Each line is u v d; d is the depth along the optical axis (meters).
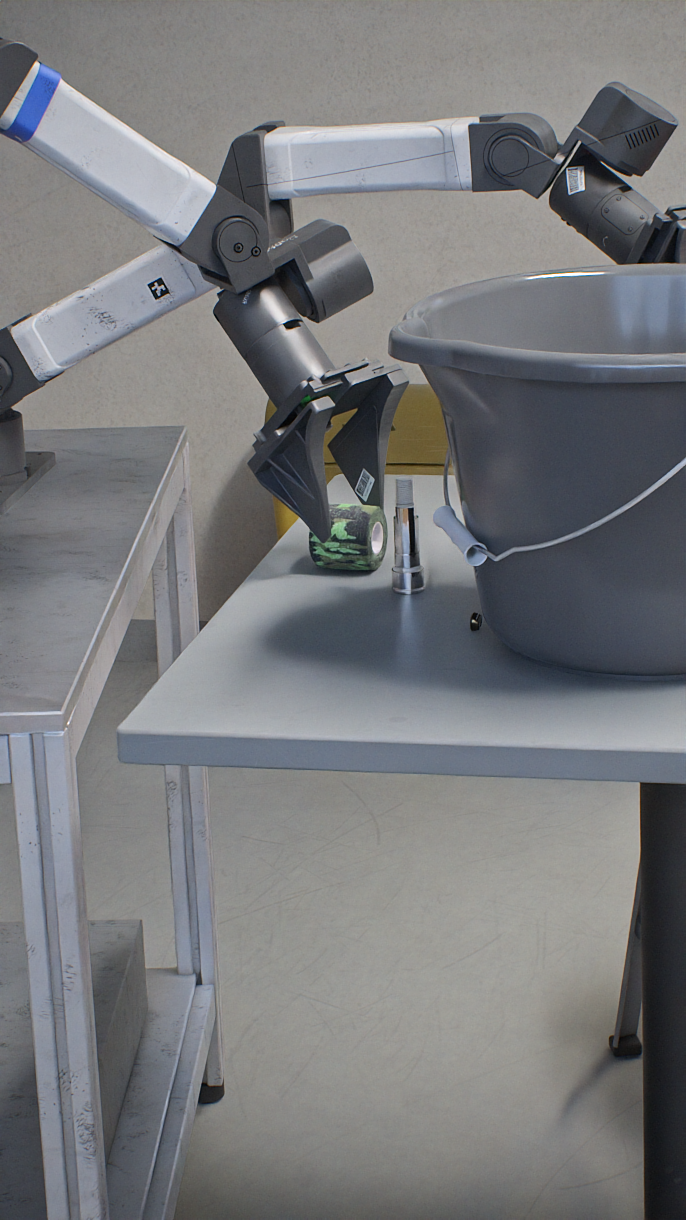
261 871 3.582
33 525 2.441
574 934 3.351
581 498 1.872
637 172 2.335
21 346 2.491
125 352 4.298
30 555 2.348
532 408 1.861
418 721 1.877
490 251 4.130
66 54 4.179
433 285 4.164
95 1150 2.055
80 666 2.052
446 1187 2.772
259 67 4.123
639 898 2.980
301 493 2.205
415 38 4.061
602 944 3.319
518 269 4.129
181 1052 2.770
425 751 1.842
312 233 2.222
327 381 2.170
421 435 3.965
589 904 3.436
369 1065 3.038
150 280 2.454
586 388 1.835
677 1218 2.257
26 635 2.131
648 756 1.810
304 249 2.216
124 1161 2.535
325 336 4.223
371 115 4.108
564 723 1.861
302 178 2.393
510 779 3.864
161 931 3.411
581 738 1.831
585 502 1.873
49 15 4.167
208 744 1.874
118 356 4.303
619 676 1.941
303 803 3.809
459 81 4.066
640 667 1.920
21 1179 2.301
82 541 2.383
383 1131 2.891
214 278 2.221
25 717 1.957
